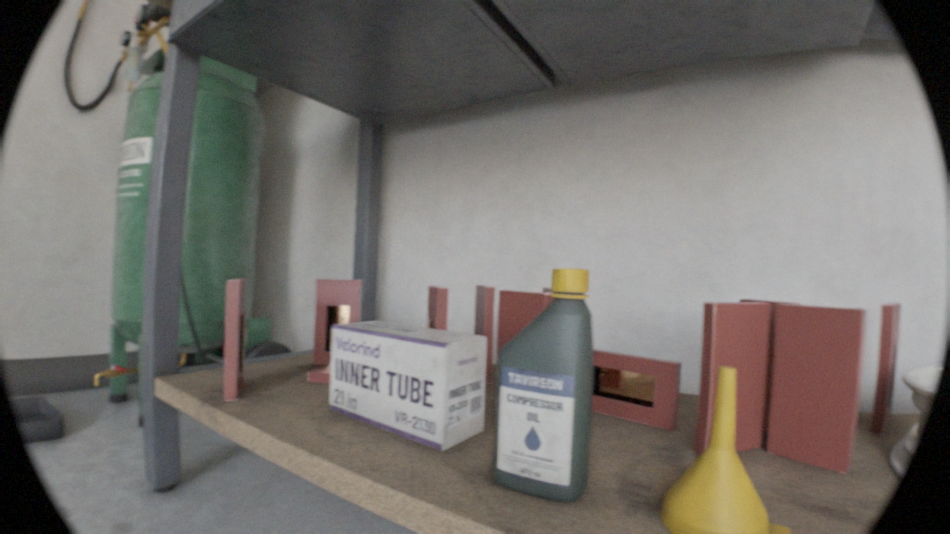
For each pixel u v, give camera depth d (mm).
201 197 946
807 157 625
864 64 575
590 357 337
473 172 964
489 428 488
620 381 553
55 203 993
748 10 483
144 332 620
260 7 526
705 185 709
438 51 648
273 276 1358
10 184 880
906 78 535
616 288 783
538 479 331
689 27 538
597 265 804
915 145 533
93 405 945
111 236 1127
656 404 504
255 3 516
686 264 721
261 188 1422
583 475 330
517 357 345
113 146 1120
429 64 691
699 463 293
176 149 632
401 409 454
